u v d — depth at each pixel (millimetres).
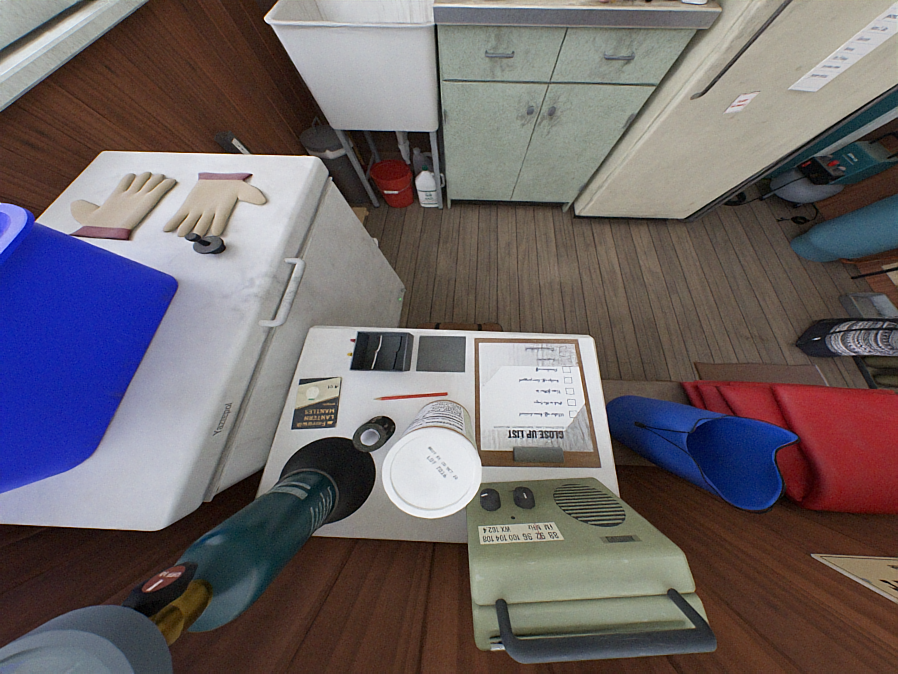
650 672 210
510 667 210
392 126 972
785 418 491
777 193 1442
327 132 1102
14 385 219
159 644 123
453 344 431
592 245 1402
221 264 373
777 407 510
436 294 1278
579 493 309
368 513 338
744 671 213
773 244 1405
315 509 259
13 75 412
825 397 480
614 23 645
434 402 381
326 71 788
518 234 1433
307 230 463
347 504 321
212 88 752
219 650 214
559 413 385
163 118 638
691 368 1128
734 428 481
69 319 250
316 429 380
